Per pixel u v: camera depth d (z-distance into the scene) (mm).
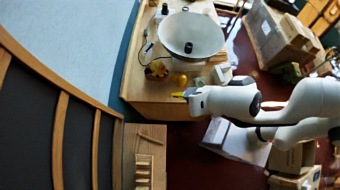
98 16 350
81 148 282
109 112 436
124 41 636
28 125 126
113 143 476
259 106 295
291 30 1070
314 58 1207
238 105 297
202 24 621
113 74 536
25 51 103
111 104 526
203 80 711
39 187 113
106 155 426
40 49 156
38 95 154
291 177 885
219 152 1281
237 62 1809
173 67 678
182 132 1488
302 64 1452
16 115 102
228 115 336
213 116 1400
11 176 61
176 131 1491
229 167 1343
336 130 141
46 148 162
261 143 688
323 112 169
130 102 698
